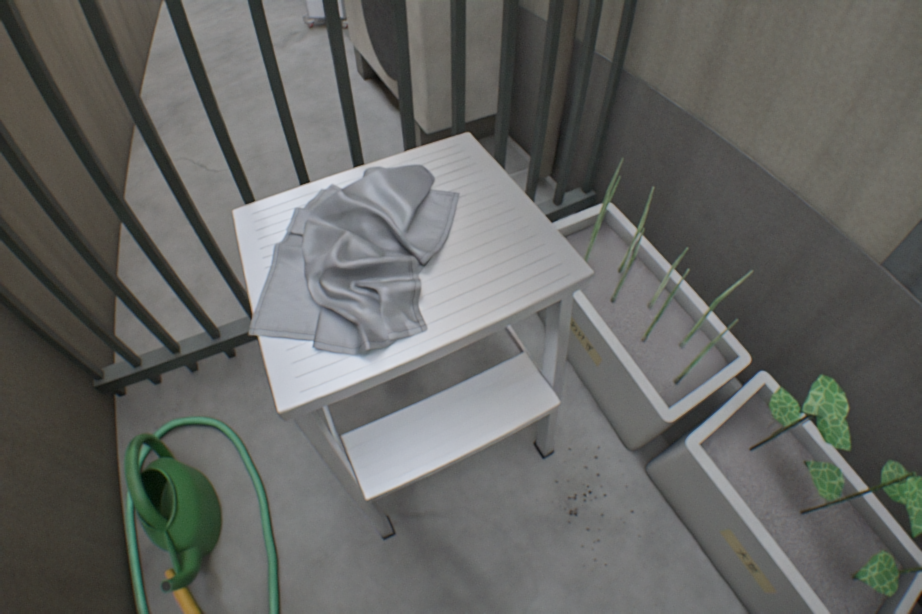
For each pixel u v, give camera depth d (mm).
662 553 611
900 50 392
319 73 1842
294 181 1343
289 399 372
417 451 560
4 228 496
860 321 538
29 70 403
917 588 356
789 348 685
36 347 626
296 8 2479
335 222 506
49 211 520
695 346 743
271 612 554
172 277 705
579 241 939
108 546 566
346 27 2196
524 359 654
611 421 787
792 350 679
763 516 514
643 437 692
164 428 780
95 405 743
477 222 520
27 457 489
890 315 487
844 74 476
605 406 795
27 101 820
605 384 774
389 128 1523
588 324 776
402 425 586
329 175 1357
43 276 573
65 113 457
